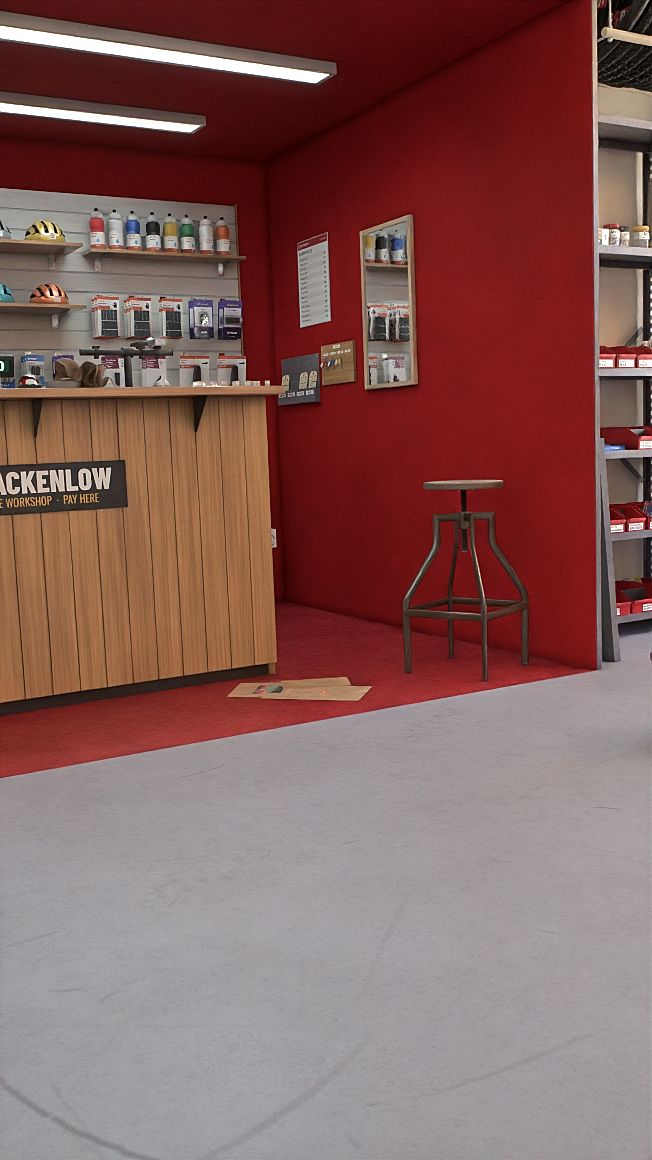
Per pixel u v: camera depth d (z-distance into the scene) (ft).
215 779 9.948
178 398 13.353
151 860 8.049
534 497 14.549
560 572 14.252
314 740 11.121
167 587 13.504
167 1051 5.489
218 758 10.615
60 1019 5.841
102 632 13.145
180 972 6.312
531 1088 5.058
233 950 6.561
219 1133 4.817
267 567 14.160
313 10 13.080
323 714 12.170
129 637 13.319
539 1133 4.730
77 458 12.805
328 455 19.088
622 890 7.196
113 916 7.107
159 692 13.597
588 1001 5.810
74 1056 5.478
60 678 12.941
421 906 7.073
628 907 6.936
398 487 17.306
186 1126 4.876
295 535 20.415
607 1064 5.225
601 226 16.374
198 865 7.917
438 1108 4.935
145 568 13.341
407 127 16.189
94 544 12.999
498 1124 4.803
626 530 15.652
